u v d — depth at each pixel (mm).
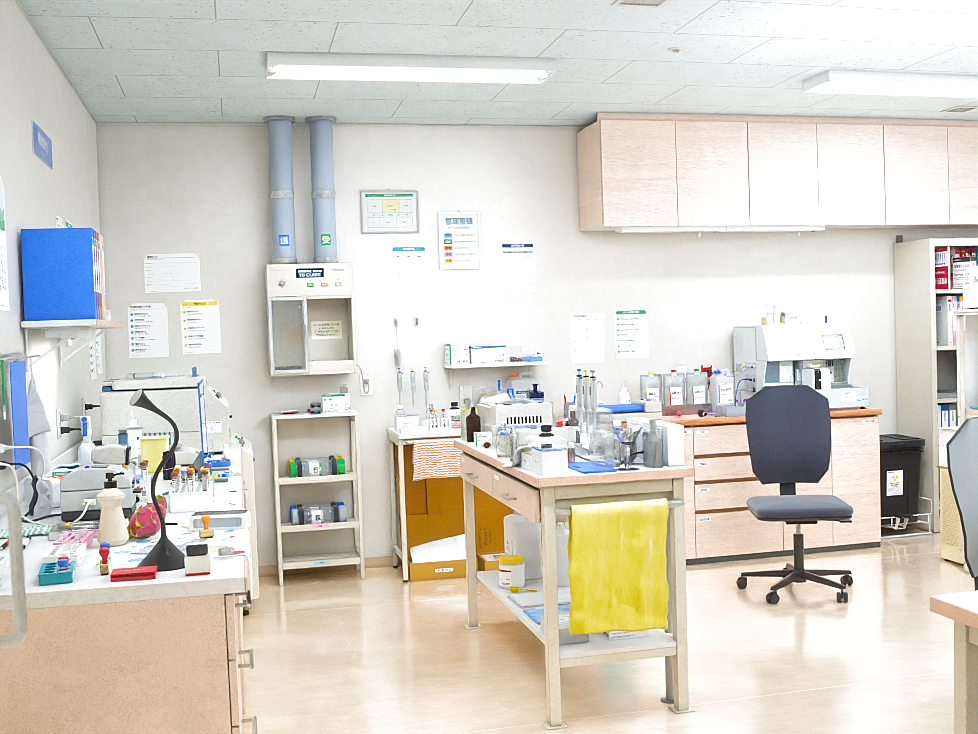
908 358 6832
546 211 6407
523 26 4266
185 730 2205
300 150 6068
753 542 6100
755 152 6229
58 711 2146
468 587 4885
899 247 6875
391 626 4963
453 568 5891
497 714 3775
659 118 6119
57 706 2145
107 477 2598
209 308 5978
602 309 6505
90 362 5240
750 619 4870
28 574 2301
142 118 5758
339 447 6167
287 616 5195
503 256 6354
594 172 6143
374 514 6224
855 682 3963
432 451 5760
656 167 6092
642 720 3667
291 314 6070
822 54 4851
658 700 3858
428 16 4086
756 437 5504
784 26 4370
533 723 3676
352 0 3853
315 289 5858
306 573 6129
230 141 5978
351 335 5976
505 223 6352
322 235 5916
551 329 6435
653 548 3586
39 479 3049
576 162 6441
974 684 2102
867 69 5166
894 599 5112
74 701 2153
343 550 6189
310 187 6087
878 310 6936
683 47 4667
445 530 6199
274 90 5227
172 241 5923
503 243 6351
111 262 5852
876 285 6928
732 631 4691
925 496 6713
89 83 4926
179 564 2320
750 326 6424
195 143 5935
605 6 4030
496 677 4181
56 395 4229
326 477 5877
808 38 4567
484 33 4350
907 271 6803
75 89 5018
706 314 6661
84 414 4919
